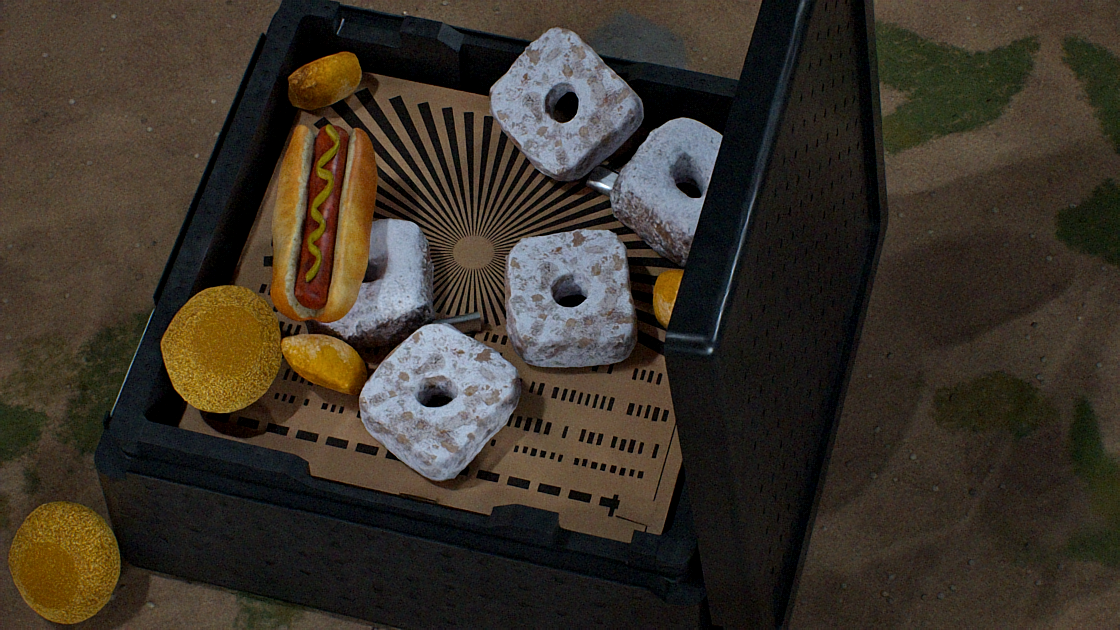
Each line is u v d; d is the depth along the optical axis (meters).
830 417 2.019
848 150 1.967
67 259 2.149
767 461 1.825
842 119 1.923
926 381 2.077
